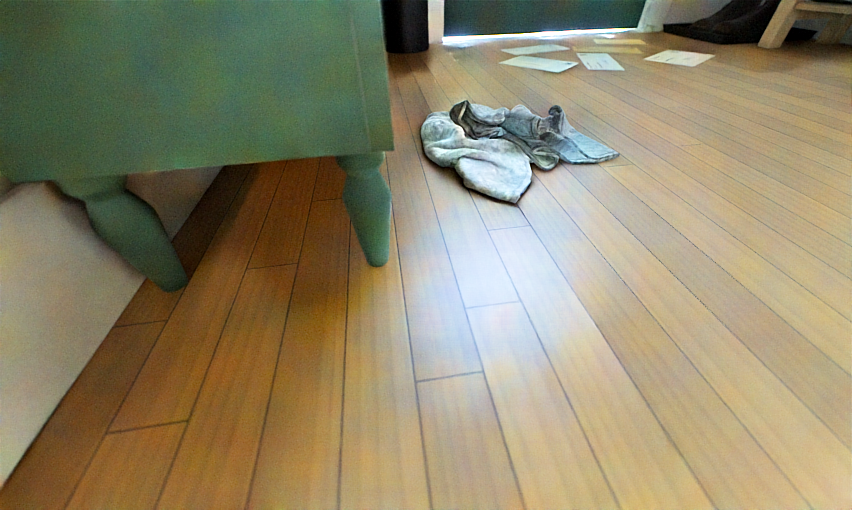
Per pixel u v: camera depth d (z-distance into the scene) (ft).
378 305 1.066
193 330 1.007
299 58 0.699
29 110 0.686
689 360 0.897
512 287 1.112
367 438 0.766
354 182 0.959
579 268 1.174
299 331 0.996
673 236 1.298
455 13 4.453
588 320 1.004
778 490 0.675
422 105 2.570
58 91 0.672
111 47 0.640
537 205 1.483
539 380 0.863
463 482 0.697
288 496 0.685
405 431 0.776
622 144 1.951
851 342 0.928
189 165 0.808
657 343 0.939
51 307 0.845
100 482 0.711
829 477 0.690
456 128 1.739
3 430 0.717
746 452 0.728
